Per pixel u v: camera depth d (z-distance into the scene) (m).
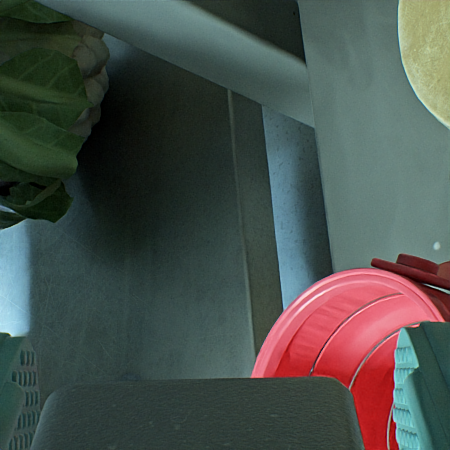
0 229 0.786
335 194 0.488
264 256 0.656
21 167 0.690
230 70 0.603
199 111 0.713
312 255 1.104
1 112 0.686
